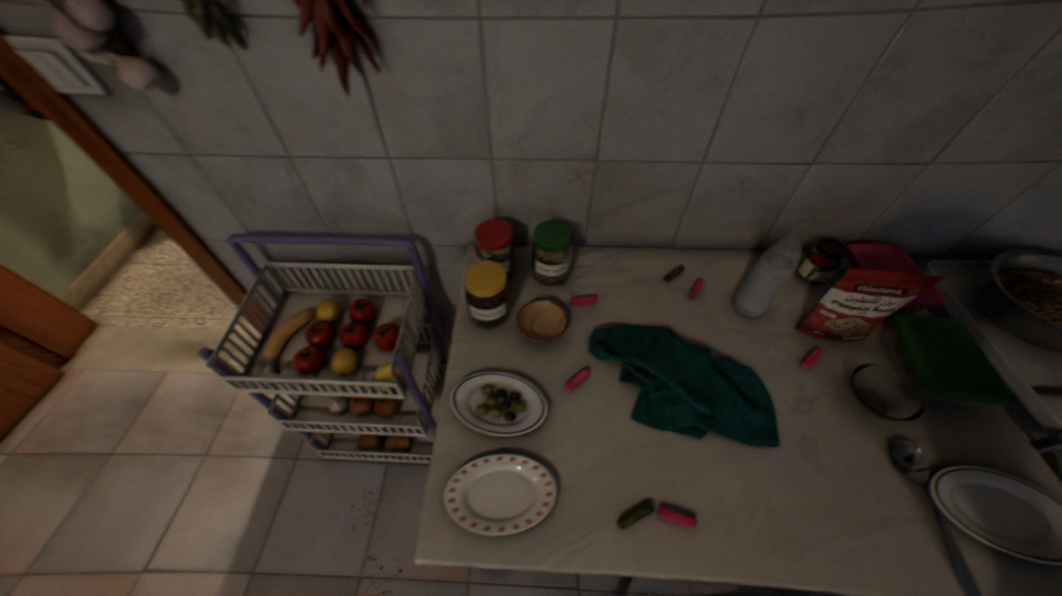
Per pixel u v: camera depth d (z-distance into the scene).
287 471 1.425
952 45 0.635
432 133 0.783
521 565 0.602
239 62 0.699
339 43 0.636
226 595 1.222
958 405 0.741
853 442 0.702
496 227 0.865
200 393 1.609
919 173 0.805
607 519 0.636
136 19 0.658
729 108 0.718
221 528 1.325
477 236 0.849
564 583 1.218
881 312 0.745
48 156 1.763
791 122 0.732
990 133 0.739
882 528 0.627
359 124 0.775
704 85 0.689
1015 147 0.758
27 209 1.700
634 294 0.902
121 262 2.032
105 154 0.842
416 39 0.655
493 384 0.770
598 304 0.887
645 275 0.934
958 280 0.940
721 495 0.654
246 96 0.743
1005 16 0.607
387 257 1.066
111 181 1.993
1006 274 0.895
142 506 1.372
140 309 1.864
